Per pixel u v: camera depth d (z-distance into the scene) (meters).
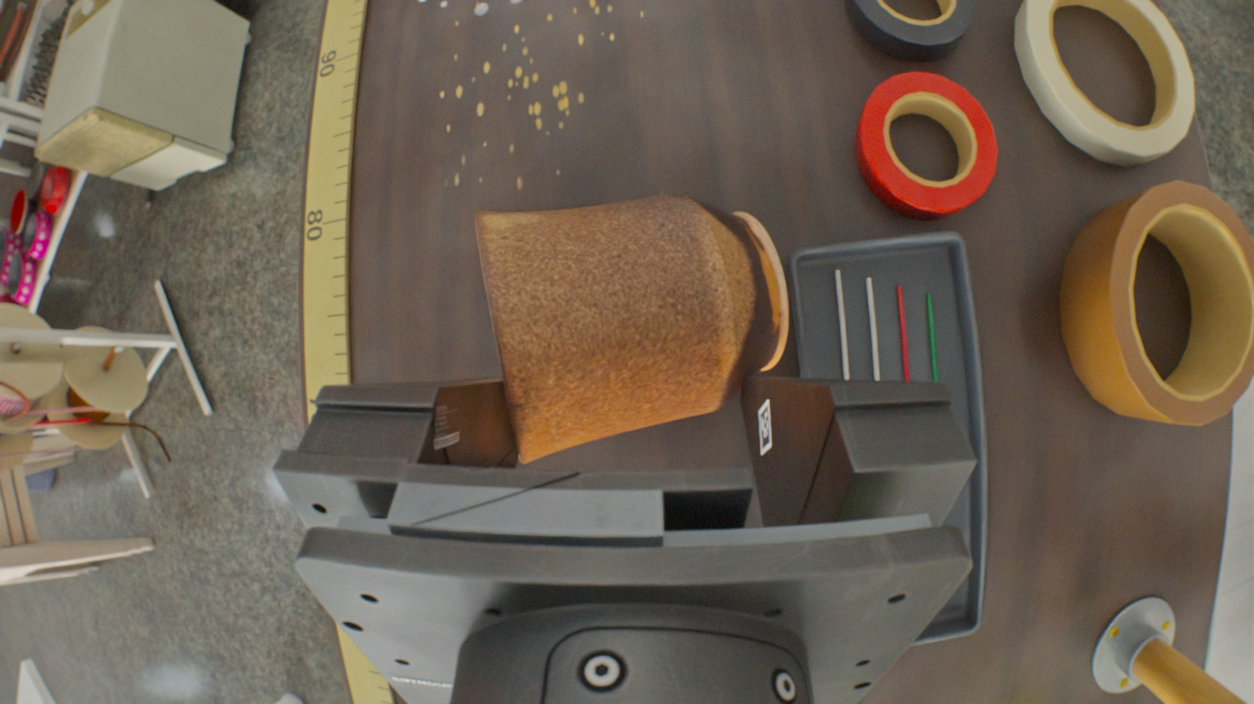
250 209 1.398
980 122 0.203
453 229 0.278
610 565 0.075
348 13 0.300
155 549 1.493
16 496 1.163
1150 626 0.178
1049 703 0.195
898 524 0.082
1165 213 0.158
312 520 0.096
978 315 0.219
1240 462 0.202
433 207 0.281
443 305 0.277
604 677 0.066
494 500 0.084
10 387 0.845
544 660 0.071
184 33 1.167
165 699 1.509
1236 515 0.200
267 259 1.371
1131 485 0.194
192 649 1.449
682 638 0.071
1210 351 0.168
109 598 1.594
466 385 0.126
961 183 0.205
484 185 0.275
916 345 0.223
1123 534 0.193
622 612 0.075
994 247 0.218
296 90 1.381
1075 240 0.205
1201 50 0.810
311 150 0.299
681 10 0.255
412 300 0.282
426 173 0.283
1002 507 0.212
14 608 1.933
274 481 1.342
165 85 1.133
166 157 1.248
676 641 0.071
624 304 0.169
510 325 0.160
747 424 0.184
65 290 1.700
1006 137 0.216
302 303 0.300
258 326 1.370
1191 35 0.817
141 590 1.524
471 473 0.089
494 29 0.278
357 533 0.079
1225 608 0.196
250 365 1.373
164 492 1.474
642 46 0.259
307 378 0.292
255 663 1.367
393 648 0.092
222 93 1.338
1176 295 0.190
